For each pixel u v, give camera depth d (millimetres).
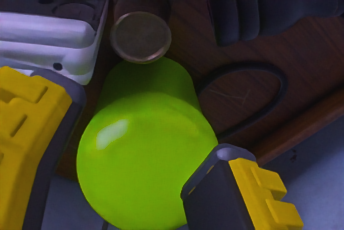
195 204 80
